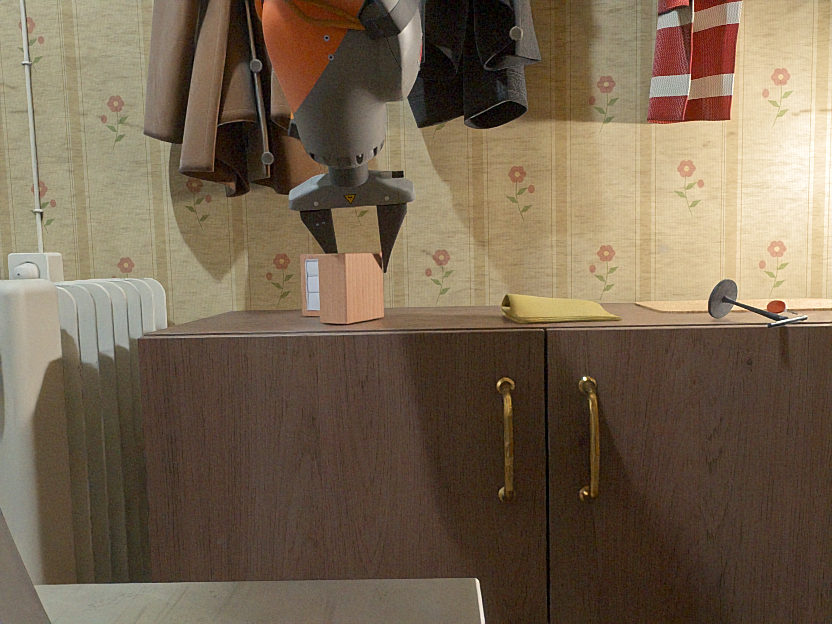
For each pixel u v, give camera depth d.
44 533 0.816
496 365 0.812
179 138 1.051
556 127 1.126
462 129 1.135
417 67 0.752
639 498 0.816
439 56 1.051
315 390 0.828
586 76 1.116
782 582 0.814
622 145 1.122
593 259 1.140
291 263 1.172
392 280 1.164
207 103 0.978
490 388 0.815
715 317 0.860
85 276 1.196
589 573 0.827
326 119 0.762
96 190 1.181
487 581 0.836
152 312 1.104
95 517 0.953
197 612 0.305
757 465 0.804
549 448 0.817
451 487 0.829
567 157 1.129
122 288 1.059
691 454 0.808
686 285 1.135
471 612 0.299
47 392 0.827
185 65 1.008
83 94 1.168
